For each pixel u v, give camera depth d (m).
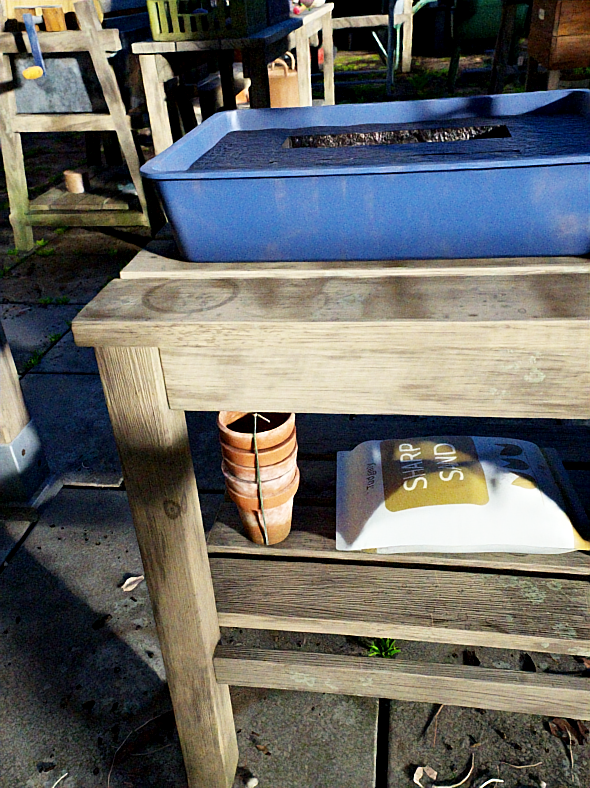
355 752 0.900
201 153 0.746
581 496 0.922
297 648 1.038
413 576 0.817
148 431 0.610
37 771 0.911
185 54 2.502
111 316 0.559
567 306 0.516
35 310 2.229
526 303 0.530
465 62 6.925
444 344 0.519
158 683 1.004
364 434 1.075
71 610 1.132
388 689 0.745
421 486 0.843
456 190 0.574
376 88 5.849
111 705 0.980
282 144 0.769
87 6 2.299
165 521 0.660
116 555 1.233
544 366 0.539
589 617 0.756
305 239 0.618
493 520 0.815
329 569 0.835
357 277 0.599
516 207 0.577
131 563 1.213
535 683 0.715
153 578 0.699
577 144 0.664
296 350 0.562
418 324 0.515
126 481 0.642
